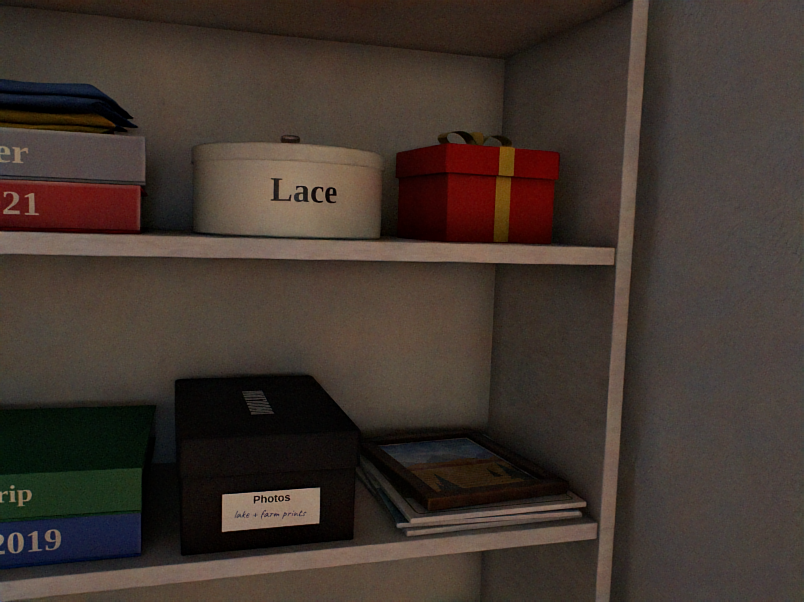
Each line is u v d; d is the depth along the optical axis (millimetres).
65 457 685
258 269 942
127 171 641
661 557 764
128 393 912
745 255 653
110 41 864
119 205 638
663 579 760
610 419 774
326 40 936
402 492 807
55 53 849
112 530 665
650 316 781
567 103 851
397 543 723
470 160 768
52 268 872
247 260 937
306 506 702
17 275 862
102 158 633
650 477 781
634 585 808
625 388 824
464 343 1036
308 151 692
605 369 776
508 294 997
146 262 902
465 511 759
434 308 1018
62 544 654
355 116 957
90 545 661
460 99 996
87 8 828
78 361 891
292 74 928
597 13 780
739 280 660
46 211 622
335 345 982
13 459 675
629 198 752
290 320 961
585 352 813
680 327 736
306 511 703
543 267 904
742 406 656
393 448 937
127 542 670
